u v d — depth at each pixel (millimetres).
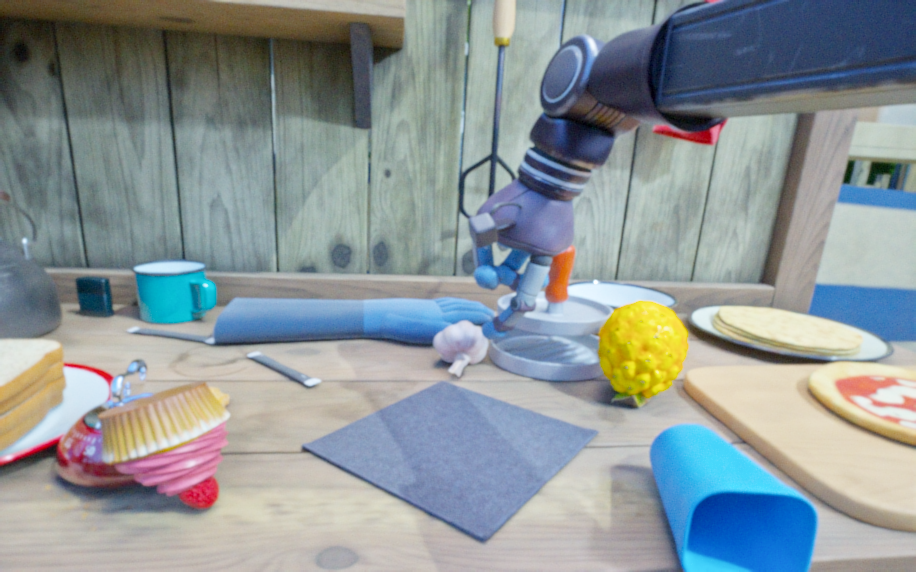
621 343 465
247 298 663
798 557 270
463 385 509
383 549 286
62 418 401
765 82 252
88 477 311
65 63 654
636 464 384
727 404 458
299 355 564
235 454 376
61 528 290
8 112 662
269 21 588
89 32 648
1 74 650
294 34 644
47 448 366
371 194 743
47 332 584
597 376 544
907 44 197
